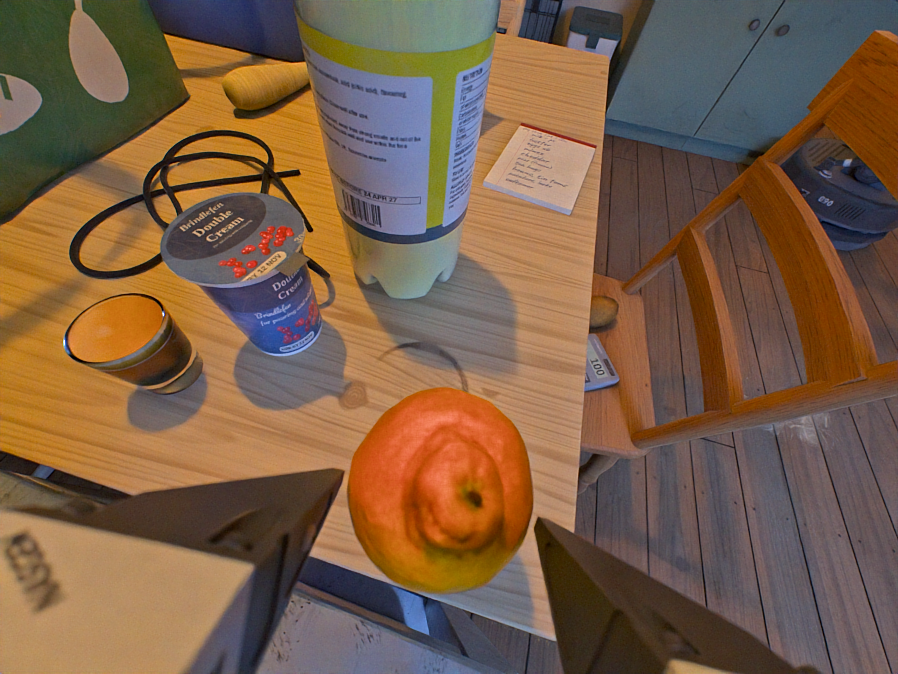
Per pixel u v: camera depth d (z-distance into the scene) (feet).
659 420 3.549
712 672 0.185
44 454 0.729
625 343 2.206
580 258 1.167
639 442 1.822
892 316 4.591
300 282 0.735
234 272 0.612
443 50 0.511
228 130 1.356
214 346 0.889
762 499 3.219
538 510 0.748
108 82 1.182
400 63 0.507
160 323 0.693
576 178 1.368
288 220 0.691
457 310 1.011
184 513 0.220
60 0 1.023
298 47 1.651
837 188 4.603
